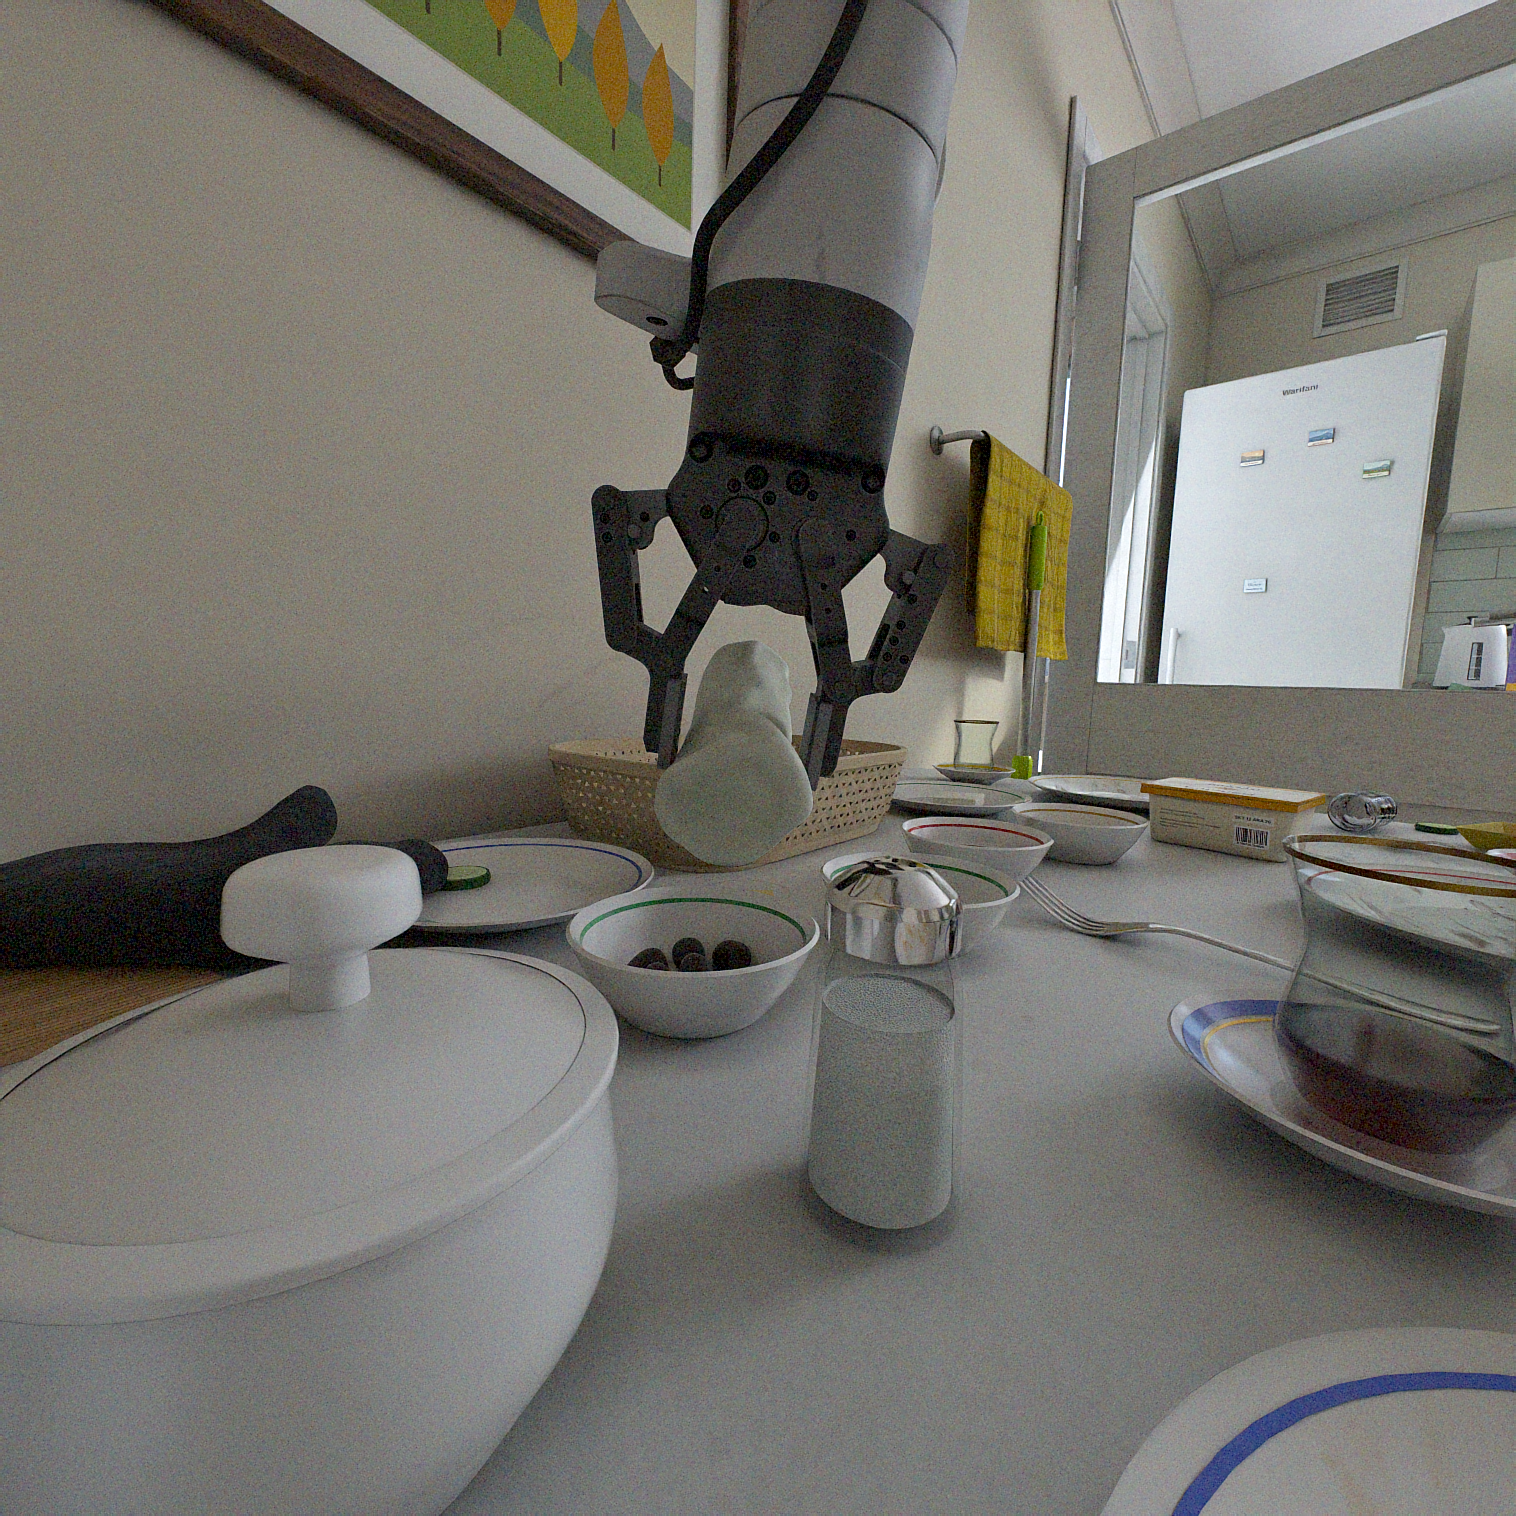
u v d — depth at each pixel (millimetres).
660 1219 167
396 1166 88
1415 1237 169
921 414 1080
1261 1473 102
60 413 377
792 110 196
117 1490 73
